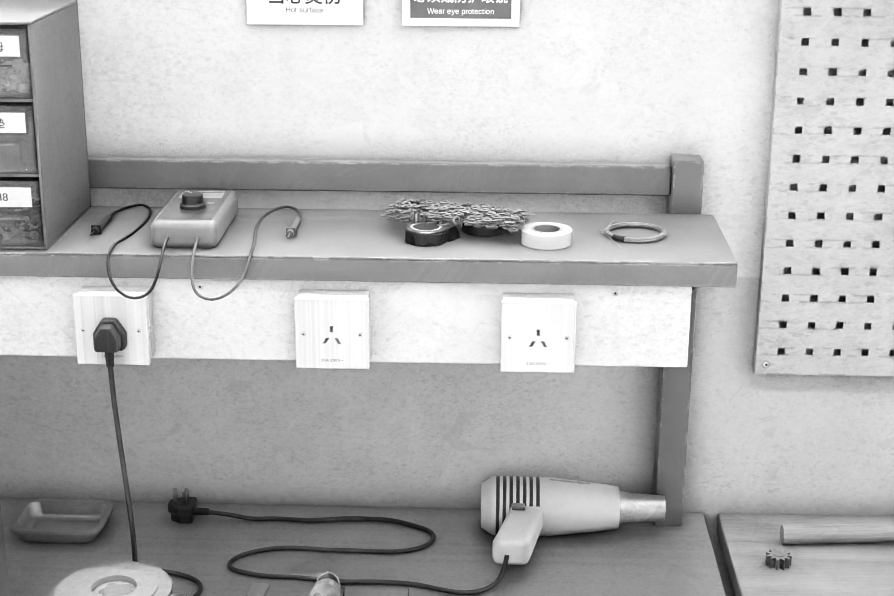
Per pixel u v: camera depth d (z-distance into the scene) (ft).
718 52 6.280
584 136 6.414
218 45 6.344
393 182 6.376
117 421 5.768
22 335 5.898
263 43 6.335
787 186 6.372
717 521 6.934
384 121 6.424
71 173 6.082
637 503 6.633
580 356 5.844
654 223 6.191
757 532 6.751
